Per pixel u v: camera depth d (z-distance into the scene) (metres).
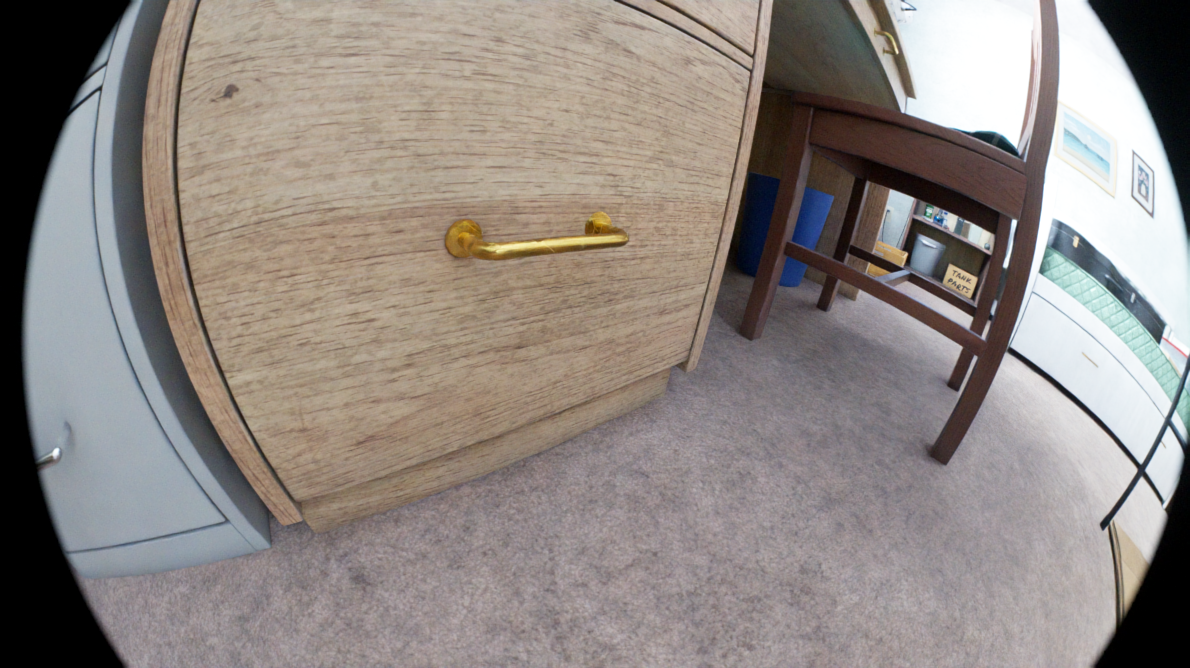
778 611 0.216
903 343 0.758
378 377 0.177
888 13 0.326
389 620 0.172
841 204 0.950
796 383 0.525
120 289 0.056
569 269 0.232
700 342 0.392
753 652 0.185
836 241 1.000
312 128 0.100
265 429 0.135
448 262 0.177
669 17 0.175
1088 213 0.630
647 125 0.213
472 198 0.168
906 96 0.651
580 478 0.329
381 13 0.089
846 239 0.754
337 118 0.105
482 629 0.188
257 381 0.125
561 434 0.358
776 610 0.217
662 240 0.276
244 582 0.137
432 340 0.191
